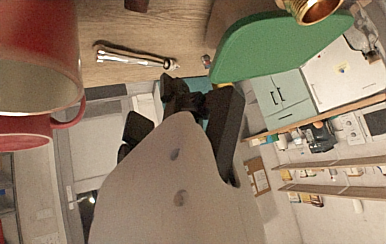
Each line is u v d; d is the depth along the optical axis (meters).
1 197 1.355
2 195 1.363
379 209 1.348
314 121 1.290
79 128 1.786
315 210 2.007
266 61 0.219
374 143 1.346
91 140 1.794
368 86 0.927
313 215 2.041
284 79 1.505
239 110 0.086
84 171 1.688
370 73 0.904
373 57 0.203
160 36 0.206
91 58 0.207
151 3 0.157
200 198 0.052
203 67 0.316
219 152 0.073
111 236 0.066
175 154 0.068
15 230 1.322
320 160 1.871
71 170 1.639
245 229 0.055
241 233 0.052
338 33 0.185
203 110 0.099
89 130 1.815
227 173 0.076
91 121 1.847
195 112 0.112
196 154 0.064
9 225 1.316
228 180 0.078
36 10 0.077
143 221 0.057
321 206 1.742
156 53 0.238
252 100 2.055
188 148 0.066
